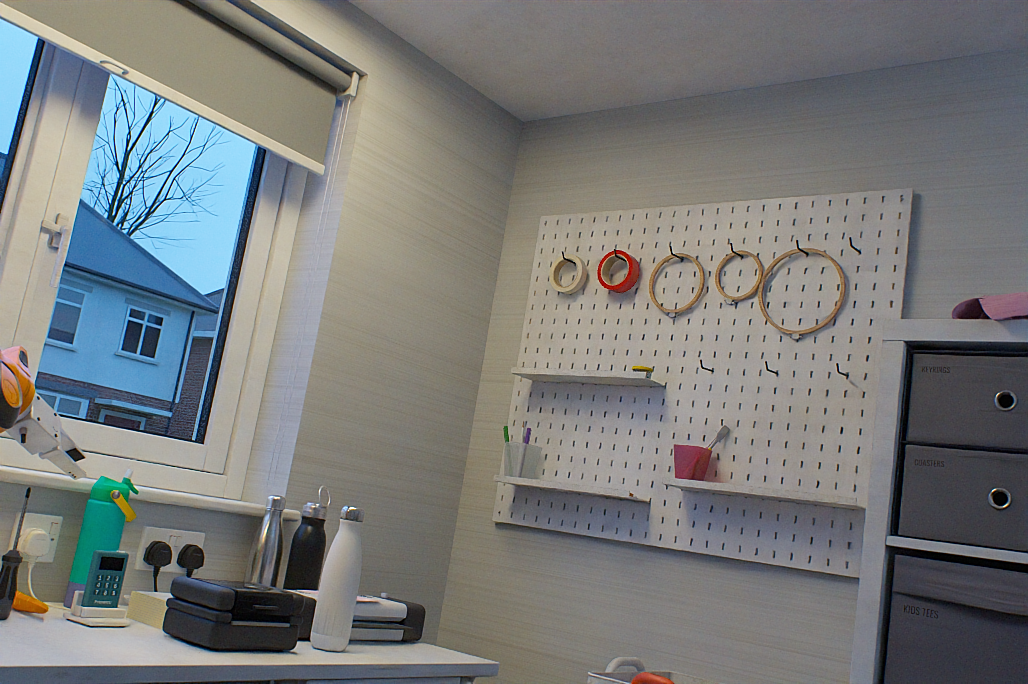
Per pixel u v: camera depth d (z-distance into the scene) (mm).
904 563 1687
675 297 2516
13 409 1422
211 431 2352
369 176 2509
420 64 2646
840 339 2239
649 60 2498
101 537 1853
